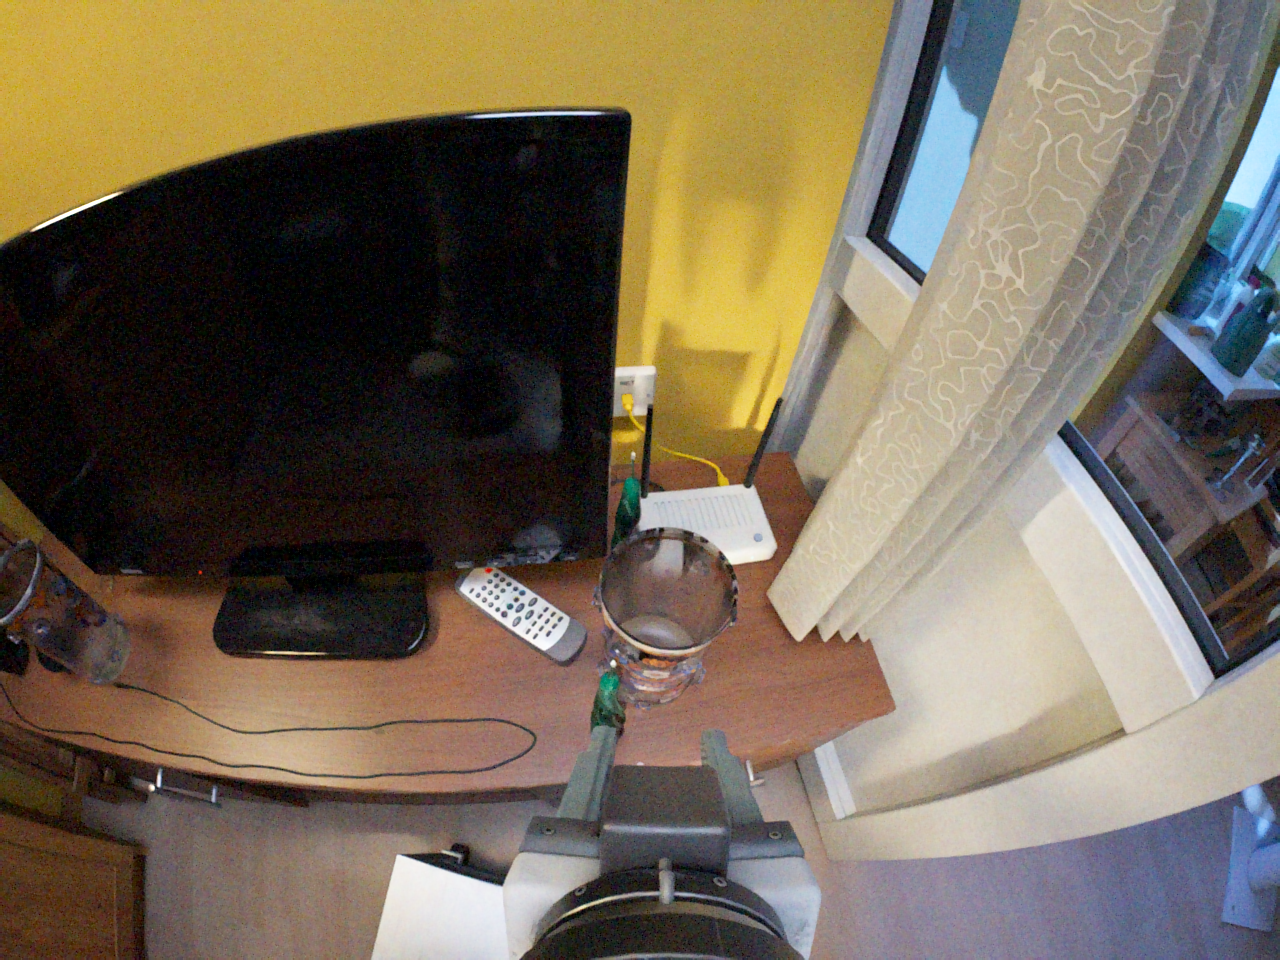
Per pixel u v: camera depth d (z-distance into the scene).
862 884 0.724
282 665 0.470
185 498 0.364
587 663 0.533
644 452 0.596
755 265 0.591
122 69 0.235
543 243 0.283
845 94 0.440
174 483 0.348
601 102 0.420
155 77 0.260
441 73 0.365
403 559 0.492
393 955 0.389
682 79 0.414
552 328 0.329
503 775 0.437
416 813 0.762
